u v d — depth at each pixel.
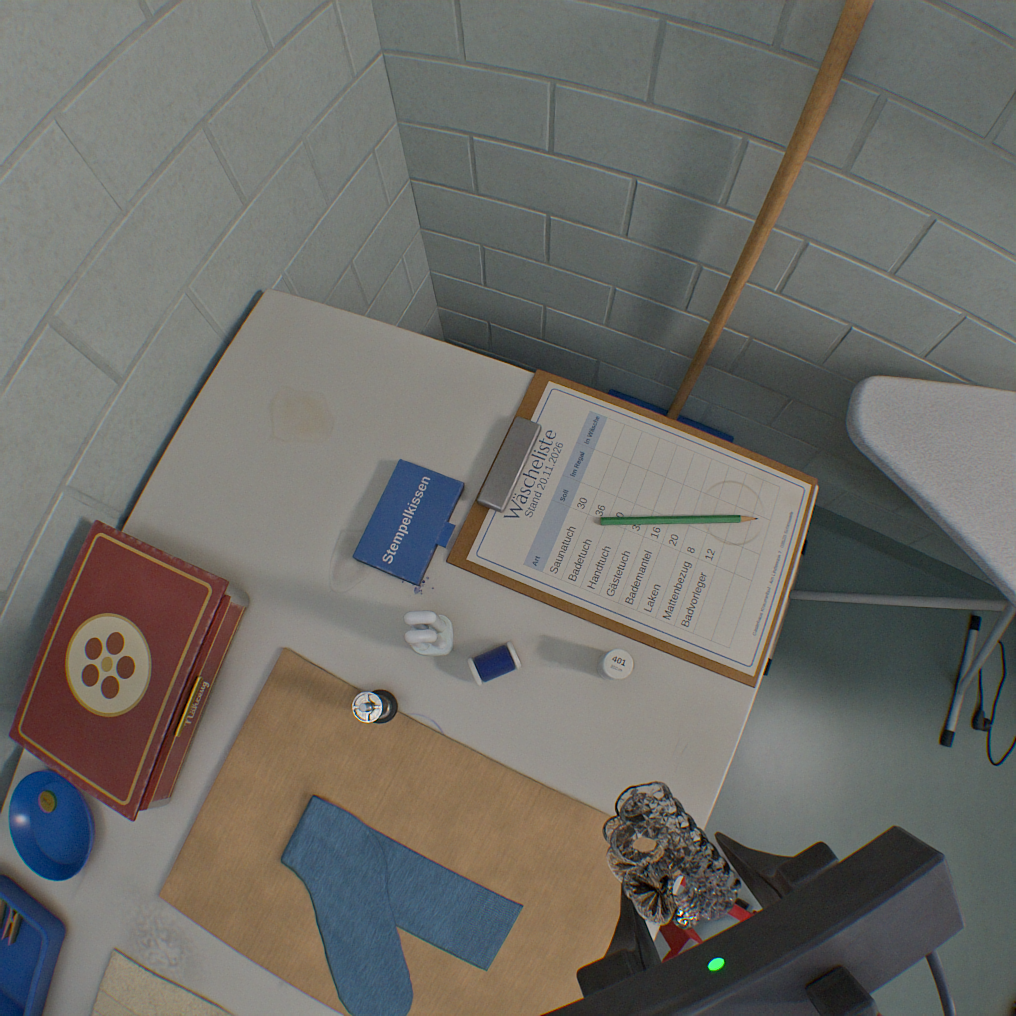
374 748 0.541
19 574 0.515
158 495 0.630
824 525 1.458
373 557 0.582
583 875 0.500
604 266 0.962
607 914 0.488
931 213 0.583
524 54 0.635
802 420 1.106
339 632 0.579
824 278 0.767
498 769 0.531
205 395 0.662
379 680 0.564
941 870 0.122
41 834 0.524
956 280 0.645
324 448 0.633
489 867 0.506
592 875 0.499
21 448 0.469
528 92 0.690
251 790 0.534
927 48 0.408
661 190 0.760
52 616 0.527
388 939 0.488
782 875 0.186
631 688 0.550
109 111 0.399
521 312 1.193
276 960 0.485
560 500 0.600
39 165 0.366
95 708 0.499
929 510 0.595
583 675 0.556
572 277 1.025
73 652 0.515
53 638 0.520
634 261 0.920
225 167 0.564
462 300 1.238
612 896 0.492
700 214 0.770
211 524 0.617
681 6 0.499
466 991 0.473
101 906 0.506
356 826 0.517
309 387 0.656
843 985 0.113
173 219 0.531
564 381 0.637
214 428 0.649
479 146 0.815
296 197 0.697
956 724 1.304
